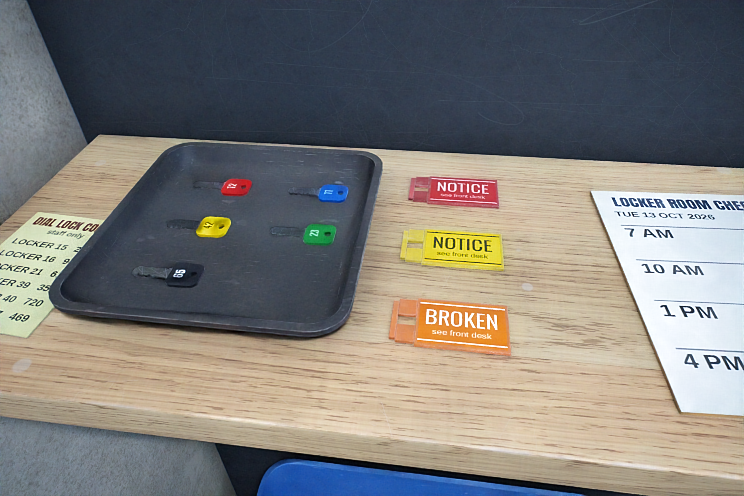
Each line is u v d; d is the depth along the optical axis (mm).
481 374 306
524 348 319
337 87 473
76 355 322
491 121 474
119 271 373
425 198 437
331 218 416
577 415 284
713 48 409
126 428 310
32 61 470
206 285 361
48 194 456
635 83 435
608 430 277
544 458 269
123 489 669
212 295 353
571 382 300
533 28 418
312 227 404
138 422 303
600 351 317
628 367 307
